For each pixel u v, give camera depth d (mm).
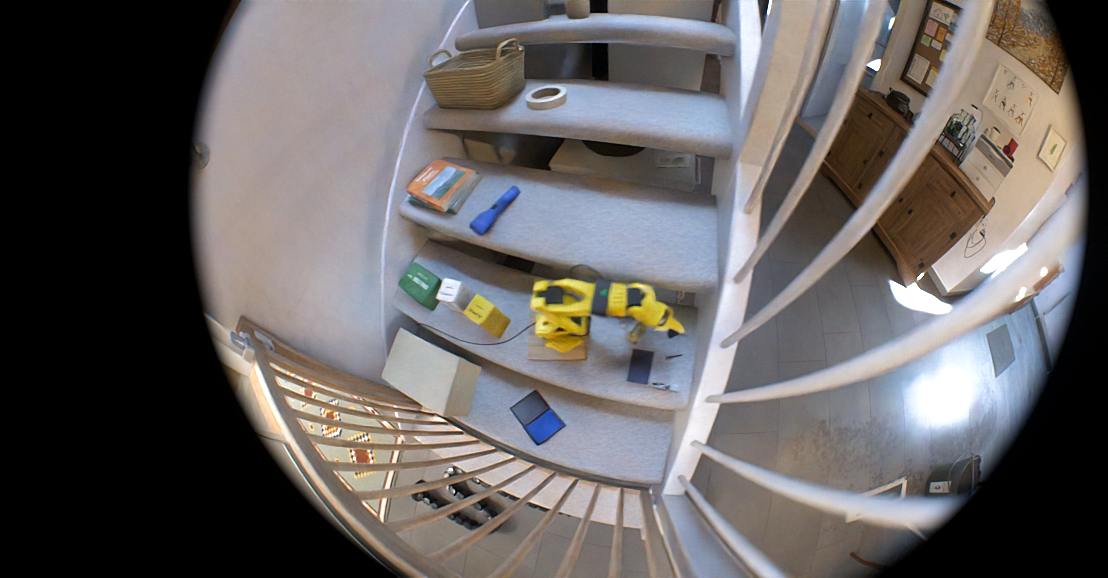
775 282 1278
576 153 907
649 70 1005
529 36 663
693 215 632
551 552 313
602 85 733
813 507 397
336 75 313
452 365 503
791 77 360
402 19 455
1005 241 530
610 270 530
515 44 586
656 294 794
